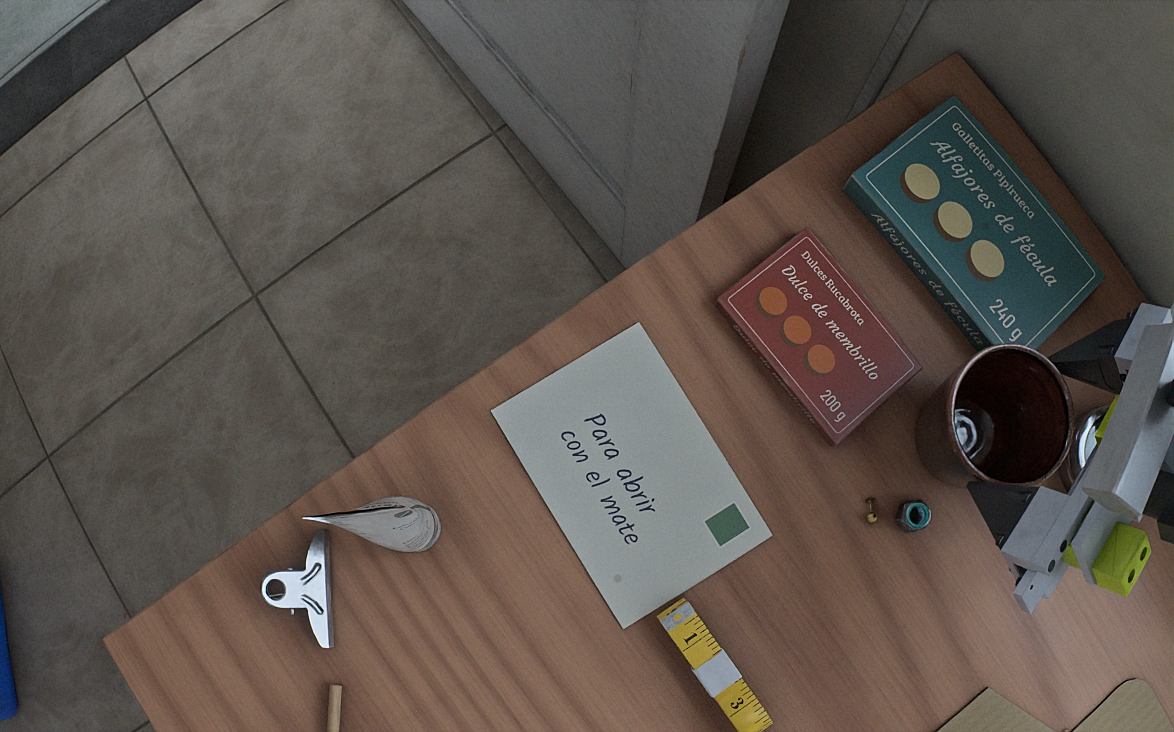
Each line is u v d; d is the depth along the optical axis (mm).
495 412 608
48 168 1472
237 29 1518
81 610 1320
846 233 632
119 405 1386
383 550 592
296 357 1398
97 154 1475
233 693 573
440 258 1426
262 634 581
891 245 627
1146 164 556
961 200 607
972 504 594
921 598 583
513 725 570
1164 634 572
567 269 1421
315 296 1417
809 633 579
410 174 1455
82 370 1398
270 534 595
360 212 1443
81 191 1461
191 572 1333
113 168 1468
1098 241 631
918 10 677
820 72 897
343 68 1496
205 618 583
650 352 615
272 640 581
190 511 1352
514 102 1325
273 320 1410
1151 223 586
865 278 626
